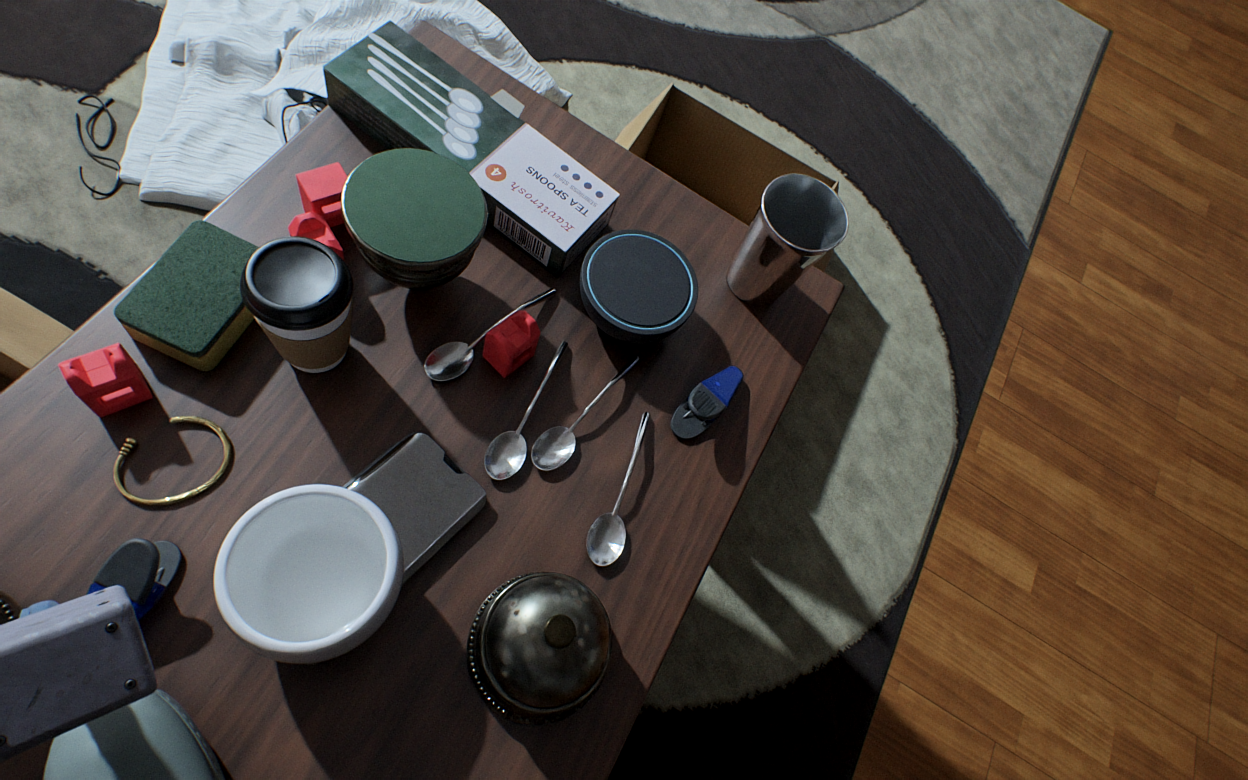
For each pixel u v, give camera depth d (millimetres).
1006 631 1262
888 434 1345
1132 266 1674
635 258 628
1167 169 1829
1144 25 2027
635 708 537
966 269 1543
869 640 1189
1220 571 1413
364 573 509
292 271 487
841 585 1213
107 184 1173
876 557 1247
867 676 1166
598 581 565
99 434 522
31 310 1019
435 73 655
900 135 1647
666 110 1307
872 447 1327
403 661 513
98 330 548
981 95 1762
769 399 662
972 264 1552
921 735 1160
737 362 669
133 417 532
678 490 608
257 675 490
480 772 499
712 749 1071
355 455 557
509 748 509
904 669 1193
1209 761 1261
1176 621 1349
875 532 1264
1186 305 1665
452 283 630
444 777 494
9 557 484
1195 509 1455
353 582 505
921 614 1236
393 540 467
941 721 1176
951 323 1479
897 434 1350
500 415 596
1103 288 1627
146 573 466
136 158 1188
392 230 531
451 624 529
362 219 529
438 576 539
